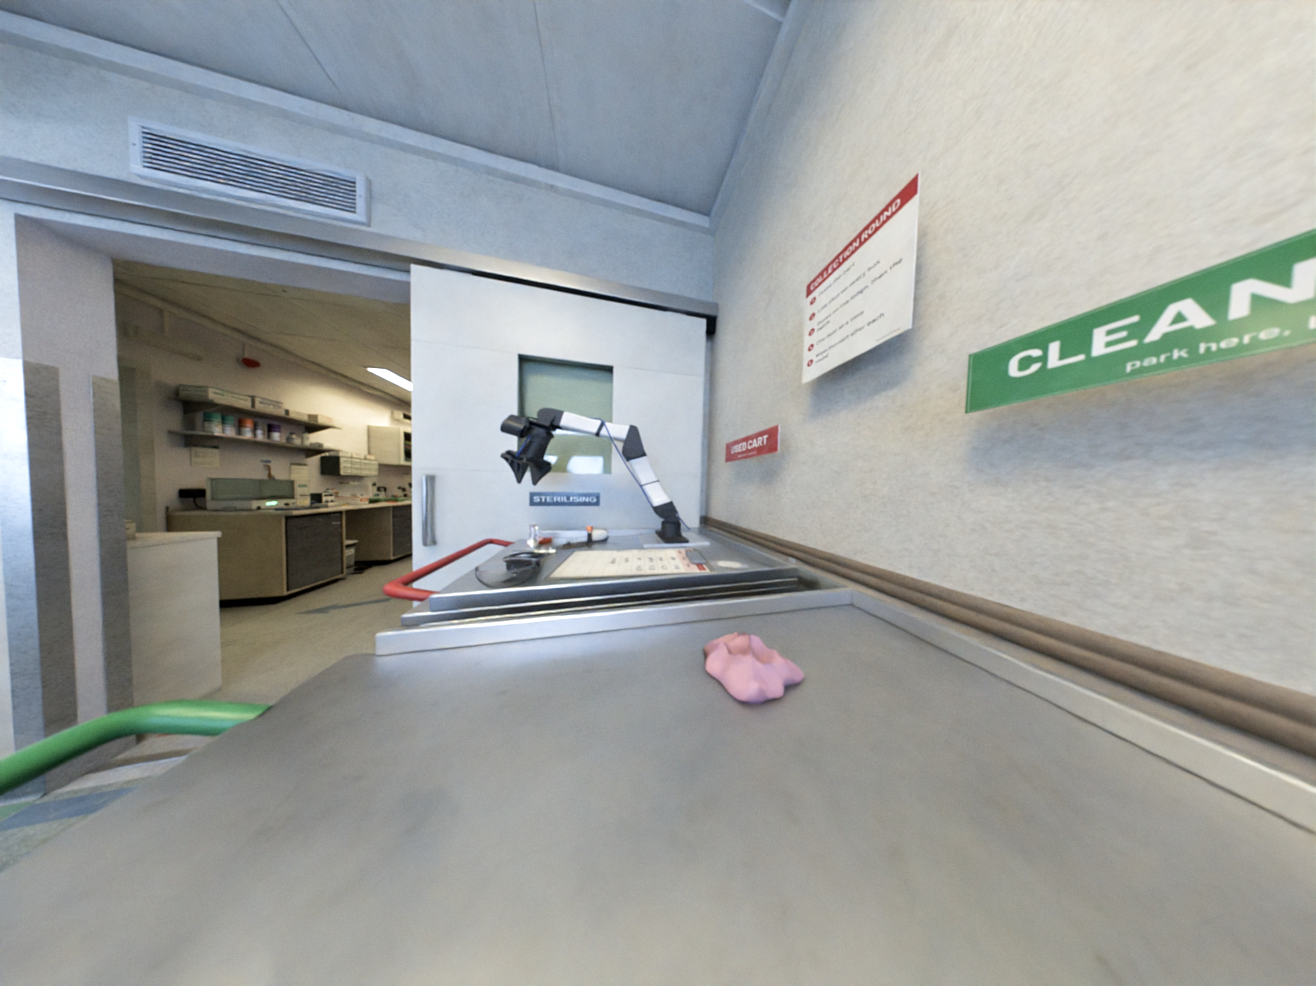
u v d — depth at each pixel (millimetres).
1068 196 273
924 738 192
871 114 485
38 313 760
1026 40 303
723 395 1092
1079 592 263
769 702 222
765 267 811
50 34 708
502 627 298
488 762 170
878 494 460
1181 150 219
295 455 2615
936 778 165
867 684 244
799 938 105
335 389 2985
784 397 711
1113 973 99
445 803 148
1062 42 279
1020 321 304
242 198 828
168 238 800
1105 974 98
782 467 714
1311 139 179
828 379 569
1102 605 250
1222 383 203
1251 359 194
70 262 804
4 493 741
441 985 94
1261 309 168
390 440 3451
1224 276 178
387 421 3694
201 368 2003
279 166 844
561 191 1047
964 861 128
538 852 129
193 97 801
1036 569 289
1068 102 275
